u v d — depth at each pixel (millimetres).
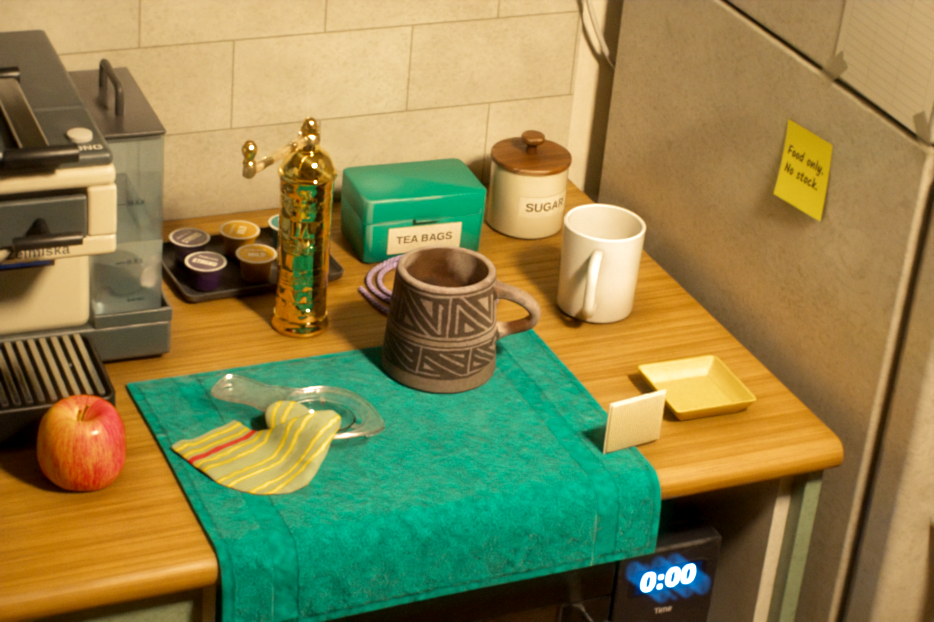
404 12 2174
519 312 2067
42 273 1840
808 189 1938
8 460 1766
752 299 2063
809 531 1964
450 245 2151
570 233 2026
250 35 2114
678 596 1969
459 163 2187
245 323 2004
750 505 2000
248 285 2066
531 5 2234
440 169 2170
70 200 1694
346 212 2156
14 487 1732
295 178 1908
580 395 1928
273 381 1906
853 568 1980
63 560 1649
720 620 2085
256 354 1954
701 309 2103
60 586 1623
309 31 2140
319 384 1908
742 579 2033
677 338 2046
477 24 2218
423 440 1838
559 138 2334
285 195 1924
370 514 1730
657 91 2187
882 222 1840
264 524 1706
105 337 1891
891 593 1924
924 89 1755
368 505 1742
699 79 2103
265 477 1761
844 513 1960
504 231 2208
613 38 2308
